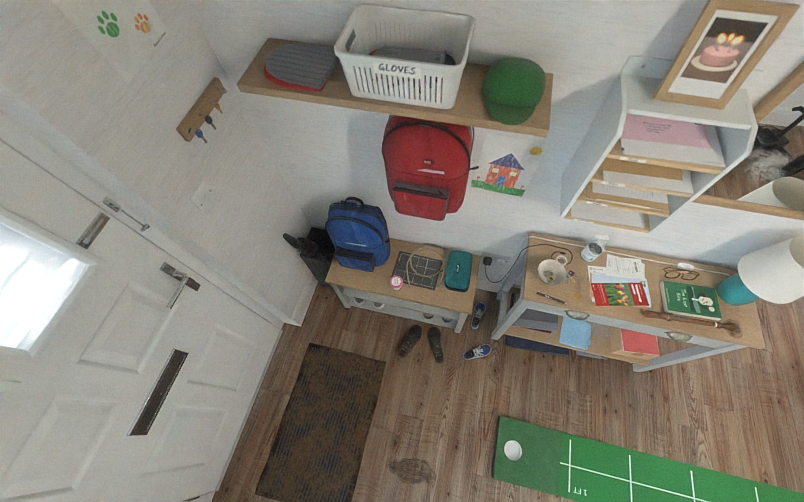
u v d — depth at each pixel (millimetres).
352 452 1851
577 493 1747
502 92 805
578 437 1860
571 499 1736
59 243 859
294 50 929
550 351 2012
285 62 904
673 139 853
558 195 1313
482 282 2162
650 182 925
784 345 2055
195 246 1223
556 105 982
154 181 980
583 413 1917
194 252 1291
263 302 1800
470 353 2062
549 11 780
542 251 1492
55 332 891
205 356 1509
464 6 811
